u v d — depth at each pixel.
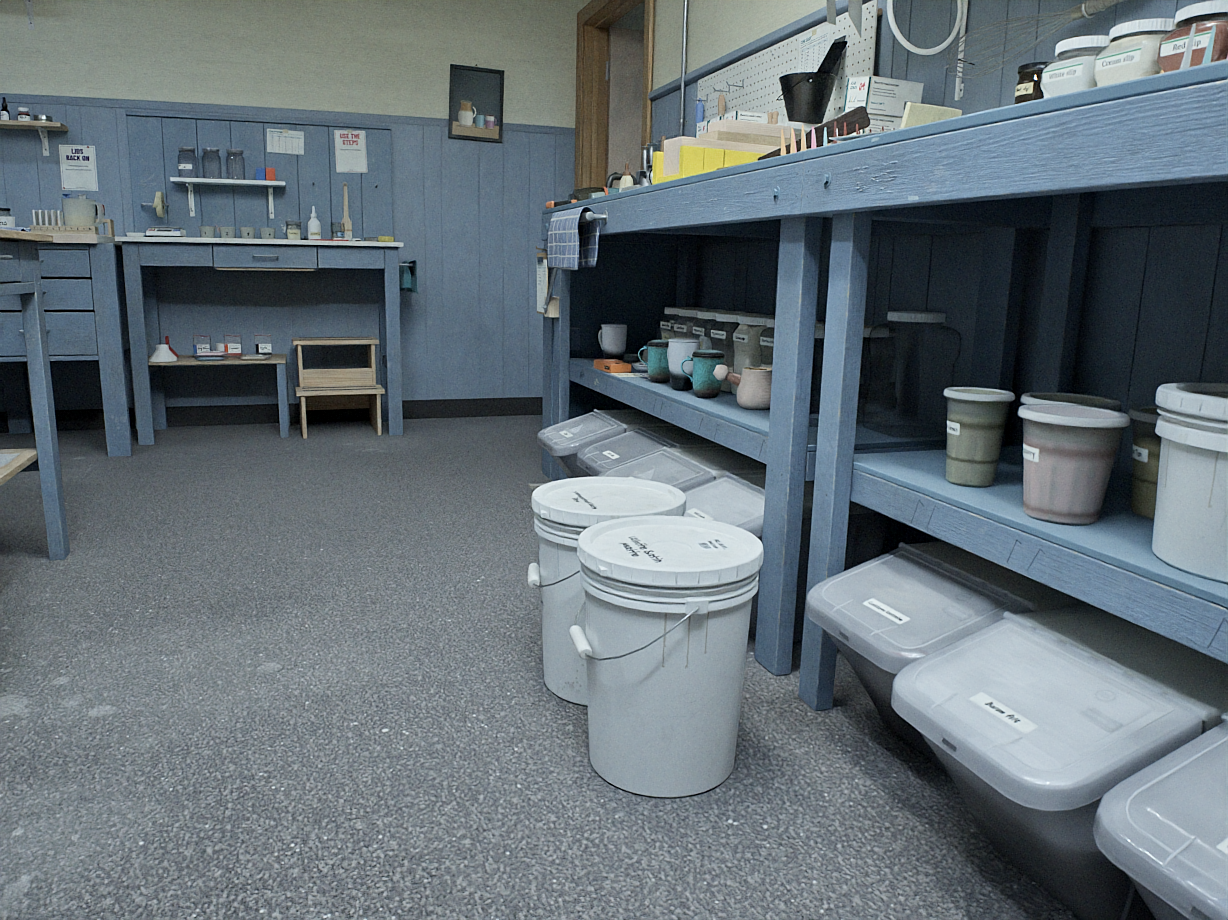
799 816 1.311
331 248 3.972
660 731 1.320
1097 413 1.194
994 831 1.184
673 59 3.487
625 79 4.574
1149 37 1.348
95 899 1.092
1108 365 1.639
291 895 1.116
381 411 4.642
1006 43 1.734
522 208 4.668
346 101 4.285
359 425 4.475
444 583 2.258
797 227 1.609
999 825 1.144
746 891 1.146
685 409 2.227
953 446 1.382
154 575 2.258
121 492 3.069
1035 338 1.806
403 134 4.401
